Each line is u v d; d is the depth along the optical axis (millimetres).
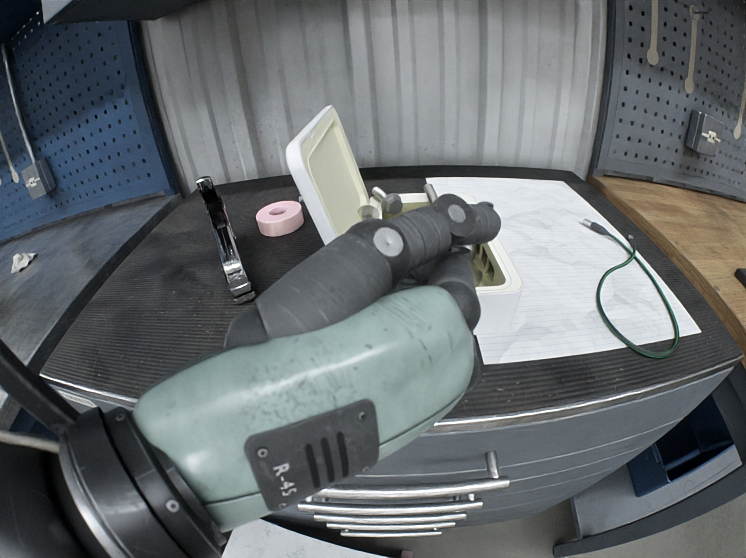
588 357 231
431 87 538
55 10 164
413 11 439
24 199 622
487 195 491
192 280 371
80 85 441
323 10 443
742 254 312
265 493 74
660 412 235
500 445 244
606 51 403
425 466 278
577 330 256
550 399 208
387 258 115
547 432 230
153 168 602
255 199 555
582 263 333
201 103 552
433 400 102
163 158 596
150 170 605
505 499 437
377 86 543
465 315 111
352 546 758
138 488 52
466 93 539
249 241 432
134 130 583
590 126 525
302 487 80
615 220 413
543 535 688
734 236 361
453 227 134
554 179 549
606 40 390
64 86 431
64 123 494
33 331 311
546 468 315
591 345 240
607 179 560
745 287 249
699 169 489
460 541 735
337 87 547
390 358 91
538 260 344
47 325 321
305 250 399
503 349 252
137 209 630
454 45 472
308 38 475
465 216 139
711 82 332
